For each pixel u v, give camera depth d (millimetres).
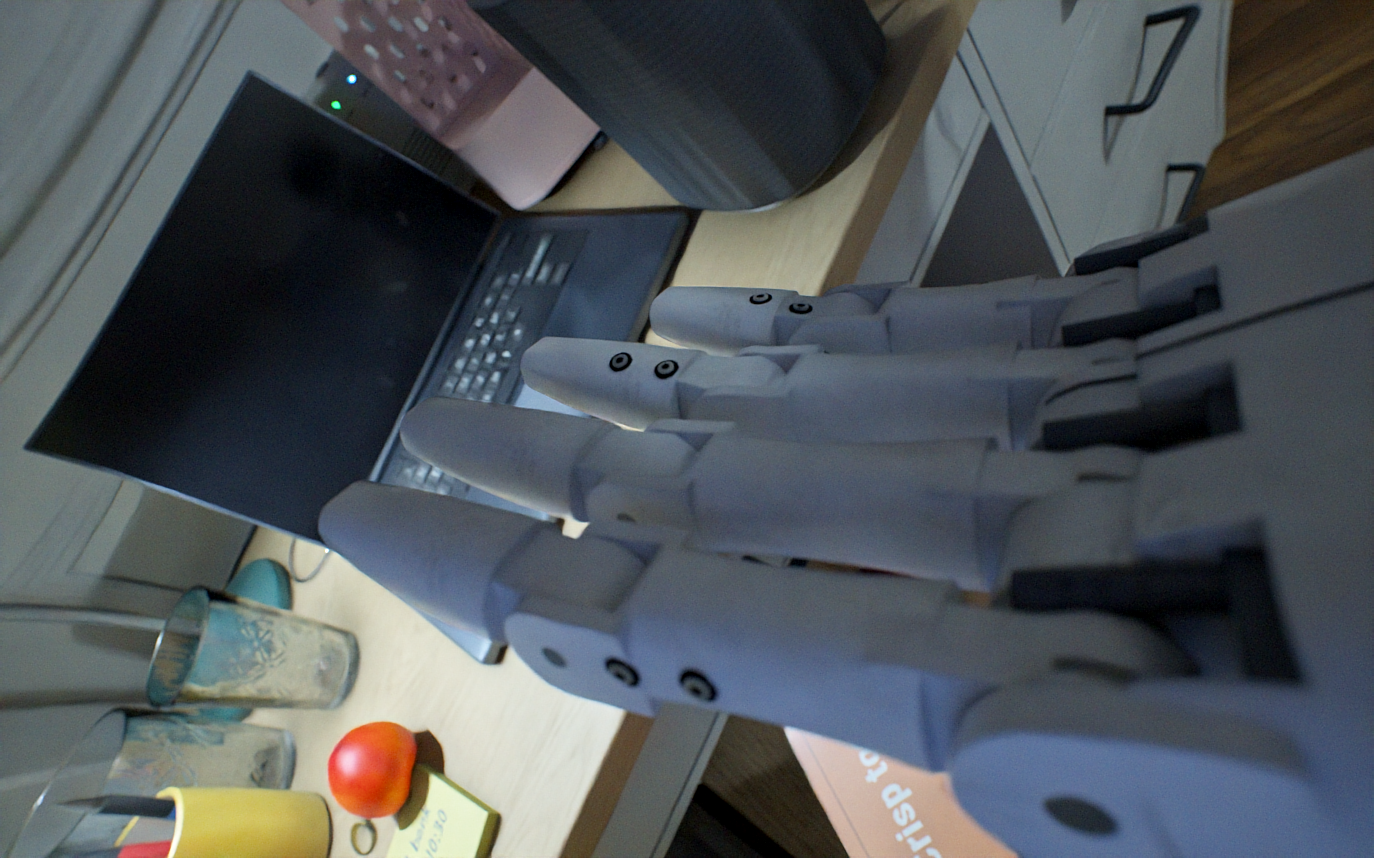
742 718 644
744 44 345
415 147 688
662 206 514
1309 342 52
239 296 532
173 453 518
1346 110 953
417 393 596
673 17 322
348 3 529
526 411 99
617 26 323
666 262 474
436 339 603
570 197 598
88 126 609
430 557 76
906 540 67
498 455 93
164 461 515
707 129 375
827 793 367
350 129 561
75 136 601
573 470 89
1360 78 963
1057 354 77
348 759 411
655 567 67
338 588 593
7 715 678
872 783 354
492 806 400
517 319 551
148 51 627
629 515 85
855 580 58
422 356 599
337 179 559
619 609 64
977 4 475
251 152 529
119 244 647
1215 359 57
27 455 643
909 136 419
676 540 70
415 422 102
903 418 84
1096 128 662
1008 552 58
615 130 415
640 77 349
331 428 569
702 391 99
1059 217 646
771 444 80
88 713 703
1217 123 927
